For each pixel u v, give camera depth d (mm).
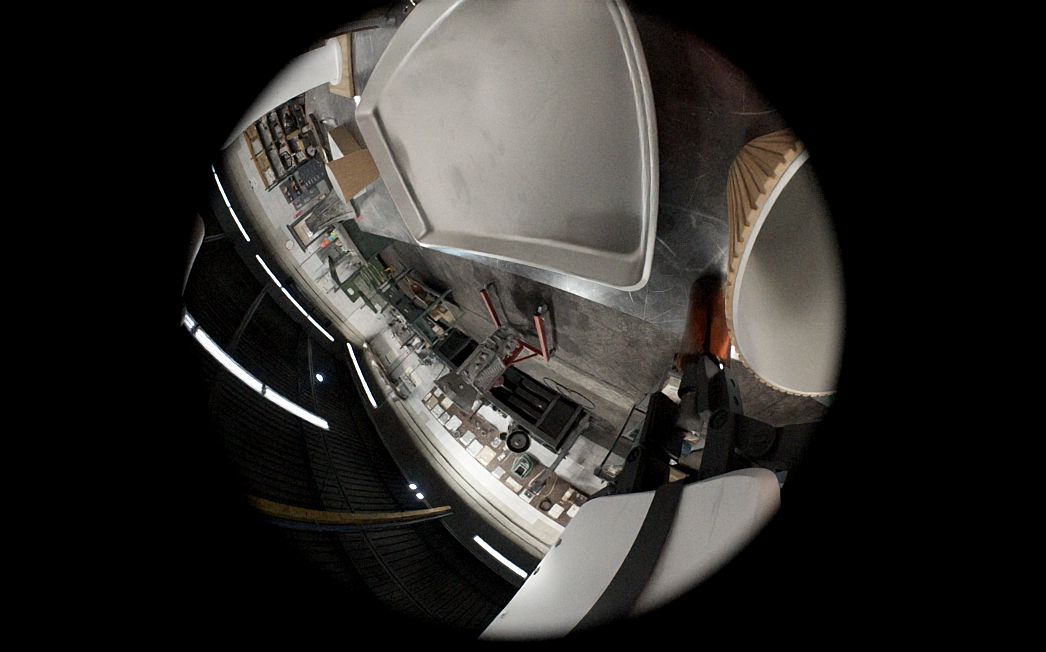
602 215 162
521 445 3305
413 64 117
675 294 161
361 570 692
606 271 176
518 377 4184
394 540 1658
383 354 6894
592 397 2800
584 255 197
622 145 107
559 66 82
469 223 298
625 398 2169
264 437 1201
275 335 3166
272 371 2333
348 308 6404
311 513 701
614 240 171
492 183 213
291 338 3937
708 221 101
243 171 1631
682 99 57
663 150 92
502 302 2511
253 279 3031
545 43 68
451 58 103
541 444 3633
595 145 120
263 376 1984
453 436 4386
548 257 214
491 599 1145
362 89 176
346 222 1820
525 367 3845
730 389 57
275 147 2079
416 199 345
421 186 303
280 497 726
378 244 2250
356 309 6684
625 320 1387
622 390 2090
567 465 3505
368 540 1015
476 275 2457
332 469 1645
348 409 4421
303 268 4608
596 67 70
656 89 62
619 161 118
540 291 1848
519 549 2352
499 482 3516
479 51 90
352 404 4933
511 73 101
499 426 4447
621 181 129
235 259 2267
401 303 3493
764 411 748
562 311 1839
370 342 7548
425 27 66
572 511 2755
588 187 151
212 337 939
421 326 3244
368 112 206
